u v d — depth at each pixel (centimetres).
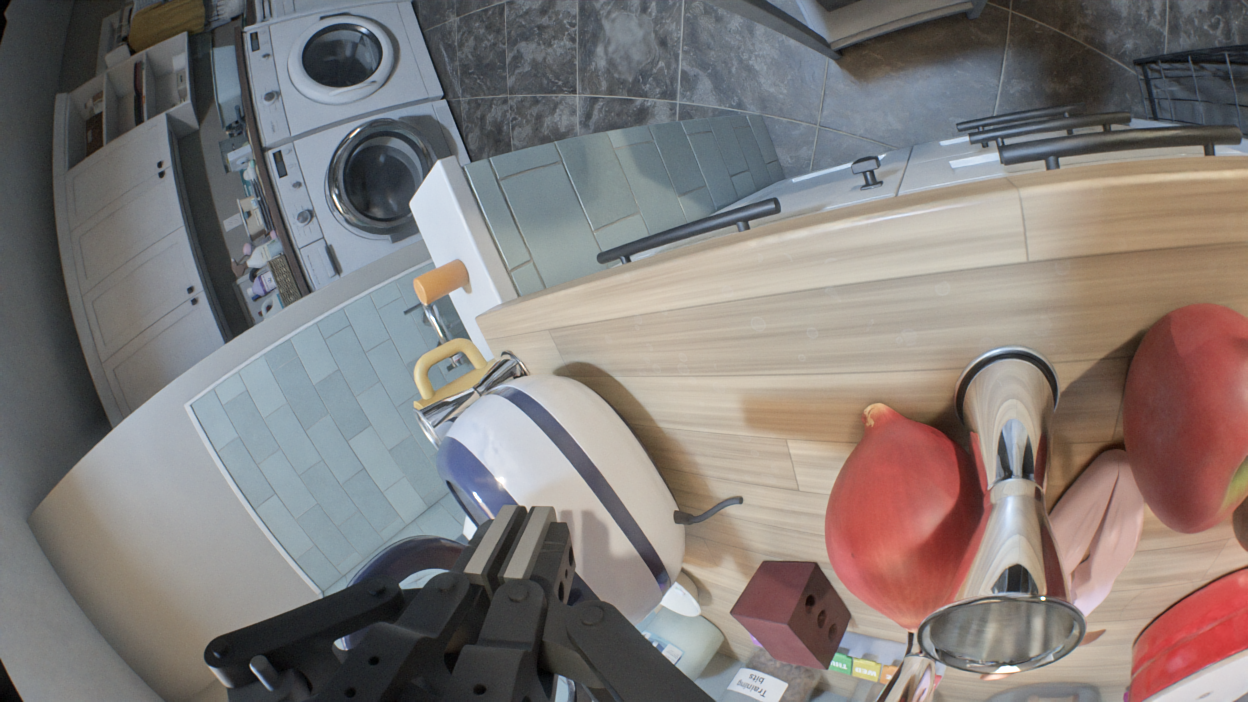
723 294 18.3
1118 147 9.1
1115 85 30.3
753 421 20.9
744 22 79.6
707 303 19.1
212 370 70.6
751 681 30.7
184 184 110.9
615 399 28.2
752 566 28.4
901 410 15.0
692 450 25.6
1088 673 9.6
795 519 22.6
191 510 58.9
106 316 67.2
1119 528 7.3
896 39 61.0
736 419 21.7
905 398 14.6
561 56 117.1
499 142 158.7
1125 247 6.2
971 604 5.2
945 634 6.7
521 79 132.9
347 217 127.3
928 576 9.4
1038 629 5.0
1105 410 8.3
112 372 69.2
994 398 10.0
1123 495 7.1
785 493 22.0
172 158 90.9
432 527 104.1
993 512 7.4
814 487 20.3
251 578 68.6
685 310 20.2
